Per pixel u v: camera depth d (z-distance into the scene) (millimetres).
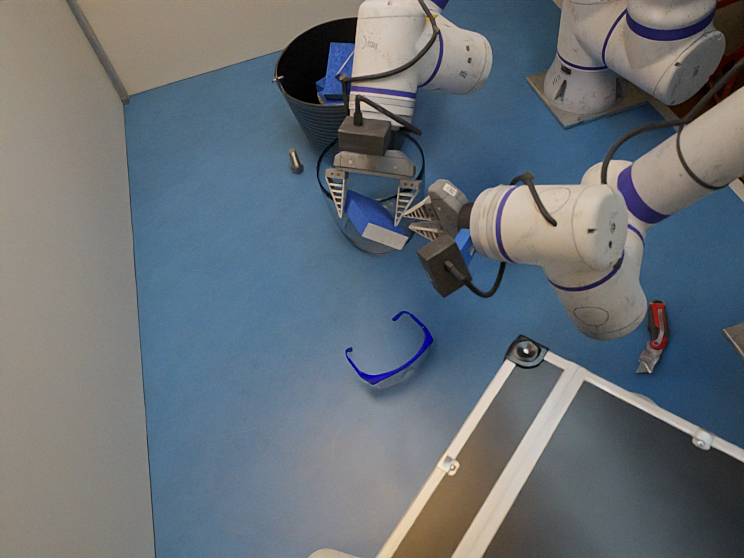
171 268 1390
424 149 1501
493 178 1412
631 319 790
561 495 632
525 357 723
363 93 885
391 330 1213
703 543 588
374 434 1092
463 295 1237
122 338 1190
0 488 681
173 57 1761
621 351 1118
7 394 751
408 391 1131
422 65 897
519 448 664
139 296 1355
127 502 983
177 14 1671
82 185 1242
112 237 1321
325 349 1209
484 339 1172
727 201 1281
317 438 1102
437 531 628
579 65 1400
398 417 1104
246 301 1305
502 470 655
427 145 1508
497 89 1594
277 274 1337
